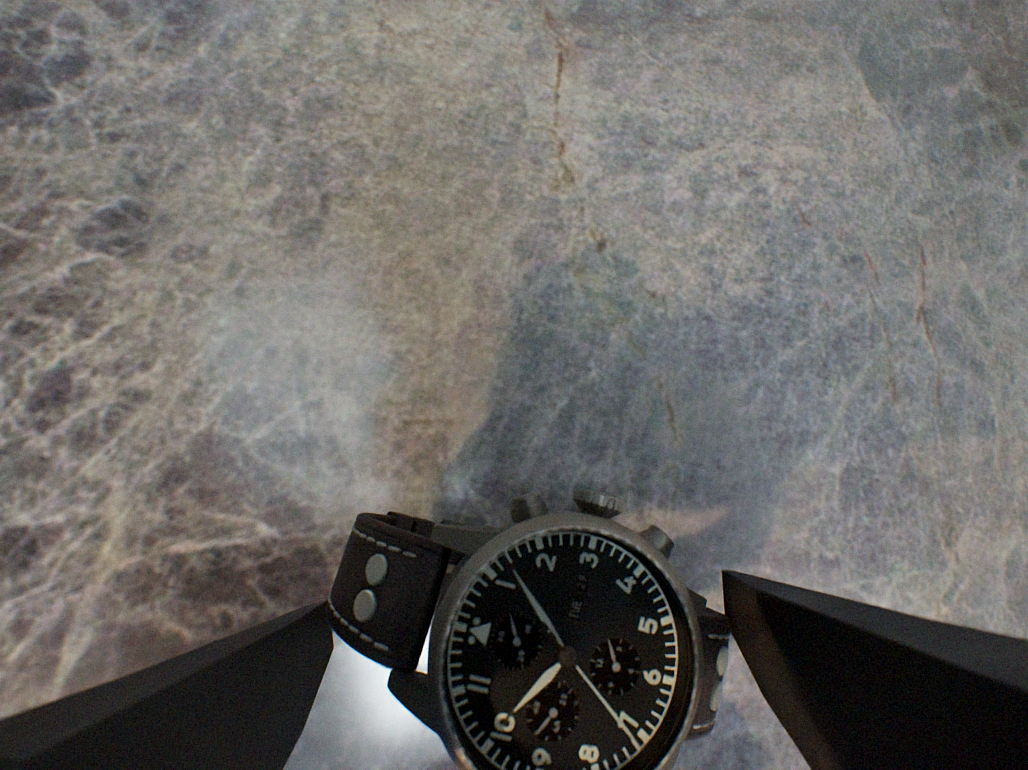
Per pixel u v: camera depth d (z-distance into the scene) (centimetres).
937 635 5.9
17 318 12.5
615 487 14.2
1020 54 19.7
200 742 6.6
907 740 5.8
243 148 14.2
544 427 14.1
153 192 13.6
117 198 13.4
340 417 13.3
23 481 11.9
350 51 15.2
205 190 13.8
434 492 13.4
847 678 6.6
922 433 16.0
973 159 18.4
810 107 17.6
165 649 11.8
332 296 13.8
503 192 15.2
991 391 16.7
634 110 16.4
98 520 12.0
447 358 14.0
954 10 19.5
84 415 12.4
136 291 13.1
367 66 15.2
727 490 14.7
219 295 13.4
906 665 5.7
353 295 13.9
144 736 5.8
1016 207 18.3
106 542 12.0
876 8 18.9
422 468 13.4
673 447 14.6
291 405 13.2
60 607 11.6
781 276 16.2
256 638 7.9
